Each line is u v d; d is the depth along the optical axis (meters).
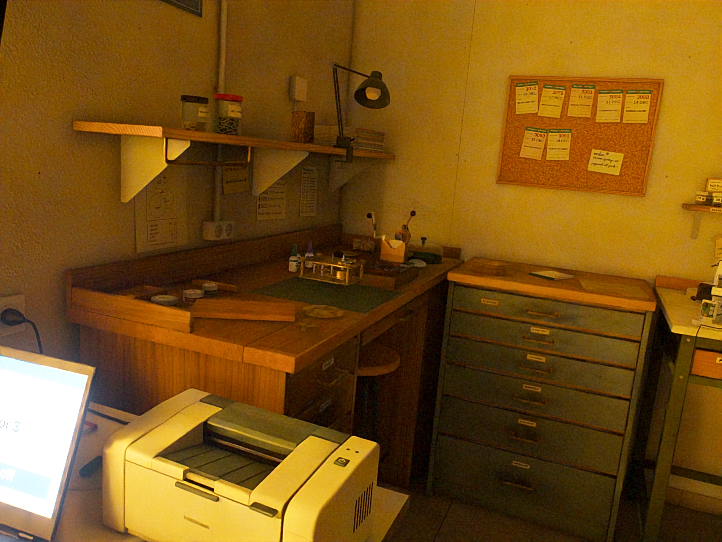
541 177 2.439
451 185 2.597
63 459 0.800
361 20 2.645
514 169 2.475
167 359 1.324
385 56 2.627
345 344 1.506
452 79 2.530
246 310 1.427
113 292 1.472
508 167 2.483
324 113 2.520
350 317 1.503
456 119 2.548
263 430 0.863
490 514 2.253
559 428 2.103
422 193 2.652
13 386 0.848
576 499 2.116
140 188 1.484
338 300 1.664
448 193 2.607
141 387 1.366
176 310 1.269
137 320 1.315
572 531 2.166
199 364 1.292
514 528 2.177
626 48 2.266
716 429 2.336
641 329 1.954
